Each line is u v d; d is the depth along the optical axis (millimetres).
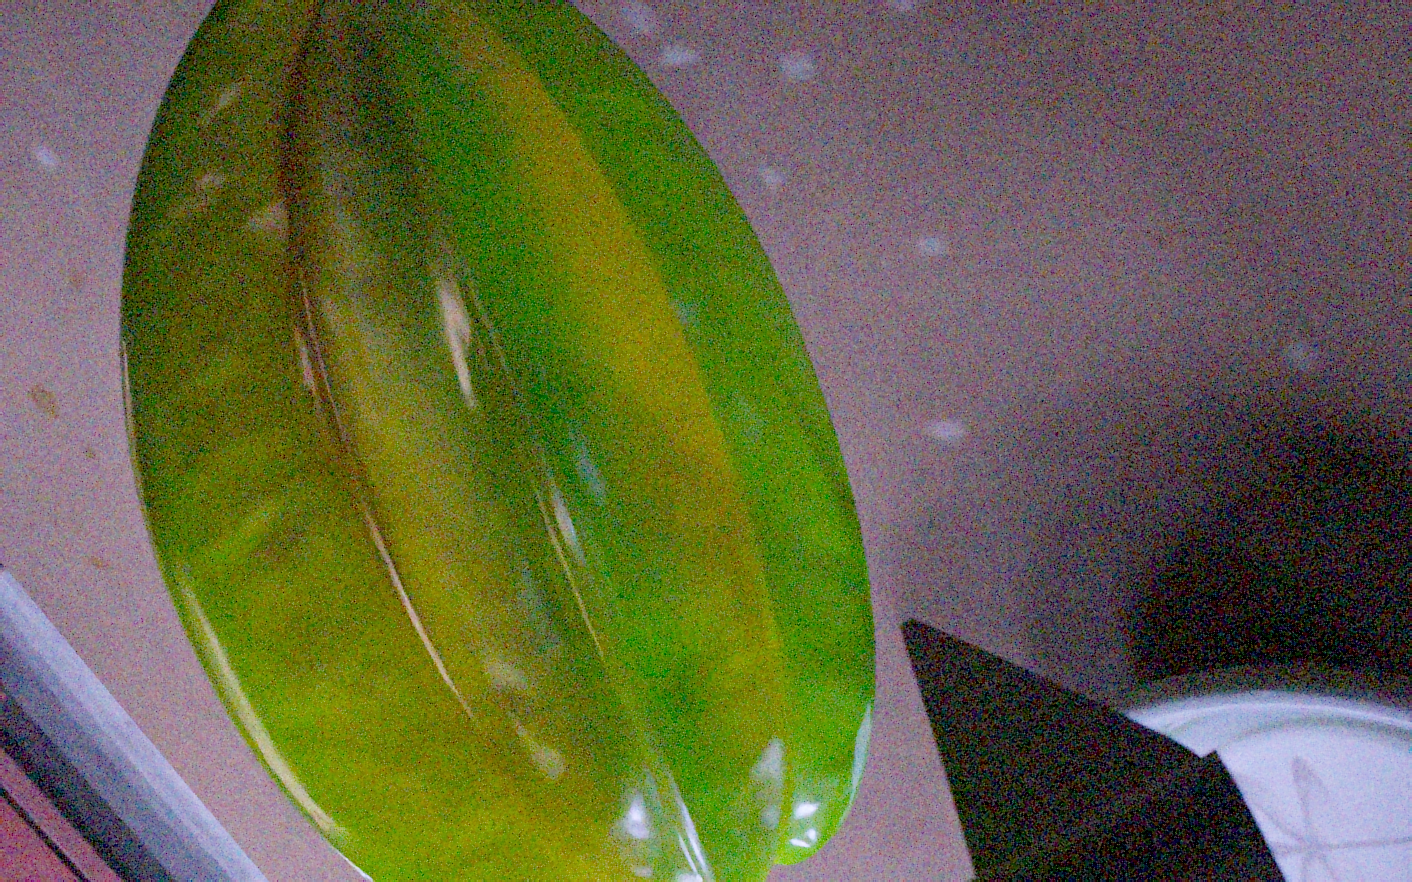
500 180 139
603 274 144
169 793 2193
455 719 162
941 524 238
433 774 164
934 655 166
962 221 198
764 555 156
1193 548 222
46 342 283
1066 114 180
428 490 147
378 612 159
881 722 277
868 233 205
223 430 157
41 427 302
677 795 151
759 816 161
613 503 142
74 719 2142
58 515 322
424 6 148
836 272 212
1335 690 198
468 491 143
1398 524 202
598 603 142
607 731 149
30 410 299
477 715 161
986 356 212
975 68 180
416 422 144
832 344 221
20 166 252
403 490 150
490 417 138
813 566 159
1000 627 249
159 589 328
